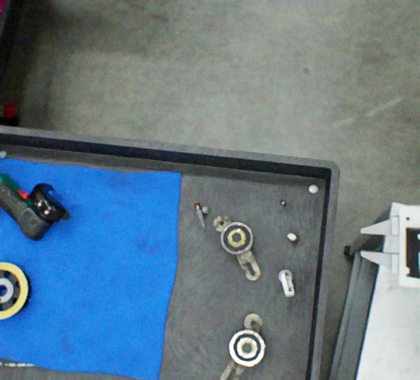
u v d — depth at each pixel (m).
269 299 1.013
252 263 1.022
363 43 1.921
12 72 2.035
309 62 1.926
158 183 1.079
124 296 1.039
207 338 1.010
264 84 1.926
